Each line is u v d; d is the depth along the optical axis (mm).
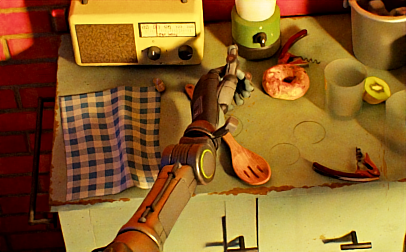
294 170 1938
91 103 2079
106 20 2059
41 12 2204
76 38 2093
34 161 2102
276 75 2078
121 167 1953
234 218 1979
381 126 2003
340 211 1979
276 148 1978
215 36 2204
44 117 2413
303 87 2056
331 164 1943
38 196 2599
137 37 2084
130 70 2146
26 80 2333
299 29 2205
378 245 2054
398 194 1953
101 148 1997
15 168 2526
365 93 2012
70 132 2032
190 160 1826
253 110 2049
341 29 2198
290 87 2049
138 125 2020
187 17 2048
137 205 1923
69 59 2178
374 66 2106
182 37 2079
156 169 1955
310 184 1913
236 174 1919
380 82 2040
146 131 2019
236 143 1973
